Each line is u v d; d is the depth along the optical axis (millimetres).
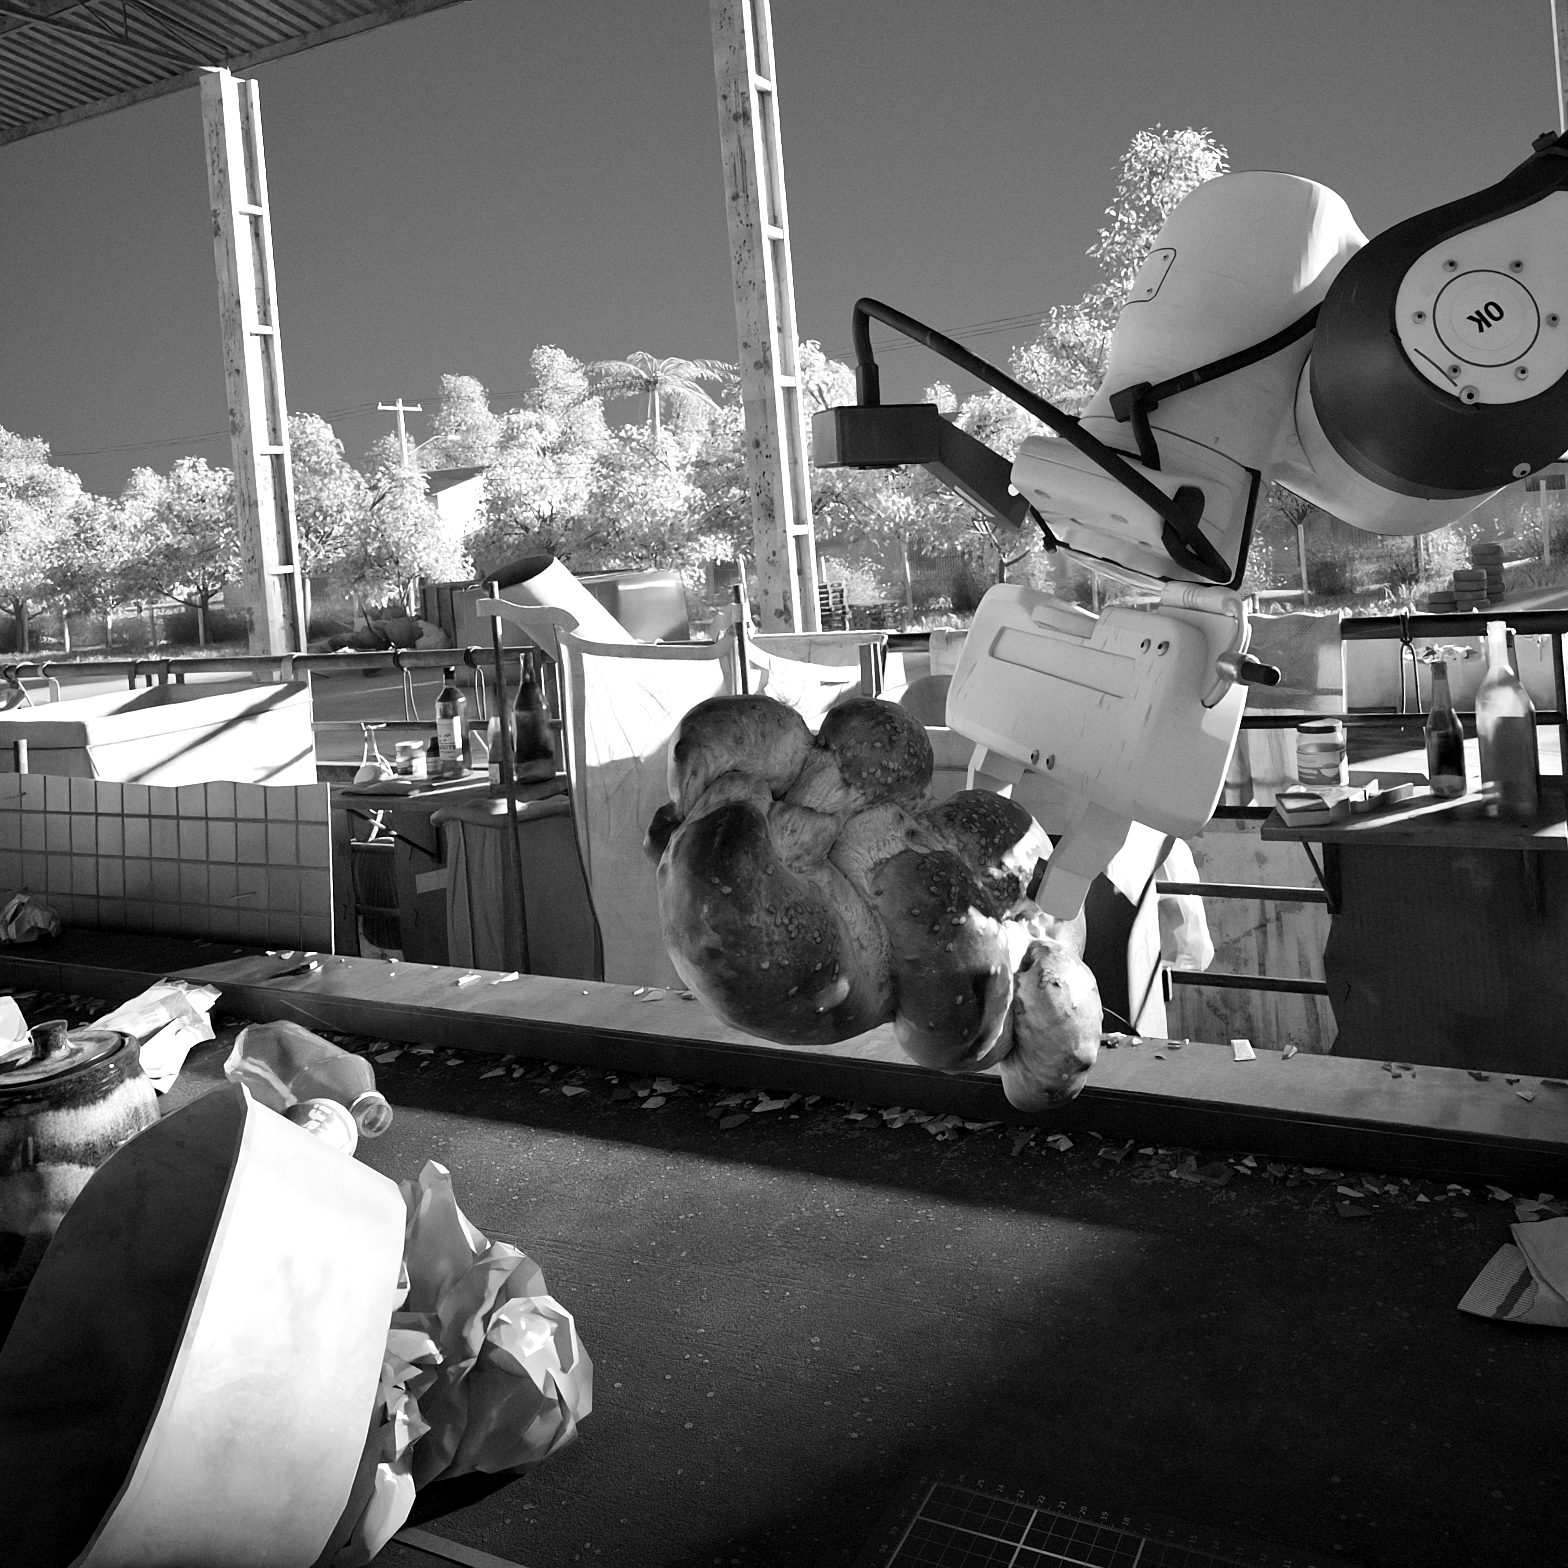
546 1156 924
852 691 2487
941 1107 935
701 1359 686
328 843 1374
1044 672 542
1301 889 2366
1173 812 440
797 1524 569
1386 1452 582
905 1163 872
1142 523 463
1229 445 513
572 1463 617
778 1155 898
